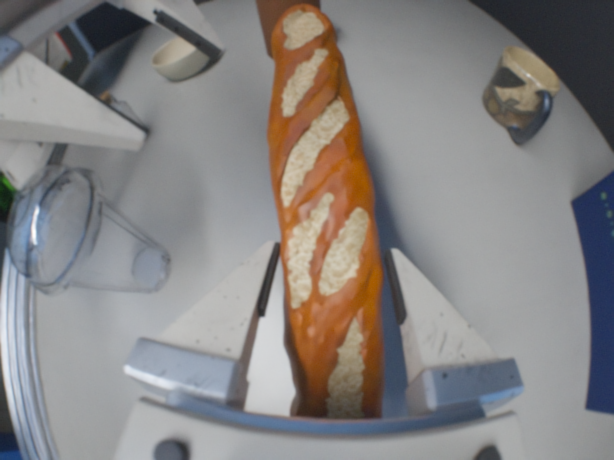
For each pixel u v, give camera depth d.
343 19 0.419
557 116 0.302
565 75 0.327
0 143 0.197
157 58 0.353
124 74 0.428
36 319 0.232
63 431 0.169
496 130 0.289
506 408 0.168
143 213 0.278
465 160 0.273
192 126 0.323
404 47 0.368
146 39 0.497
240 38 0.413
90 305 0.238
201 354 0.053
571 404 0.147
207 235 0.260
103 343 0.221
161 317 0.231
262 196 0.272
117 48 0.519
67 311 0.236
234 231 0.260
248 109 0.324
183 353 0.052
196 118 0.329
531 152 0.273
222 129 0.314
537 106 0.225
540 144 0.278
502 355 0.191
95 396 0.195
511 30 0.420
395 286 0.081
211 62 0.386
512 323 0.201
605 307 0.158
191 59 0.330
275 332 0.221
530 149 0.275
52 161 0.321
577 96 0.319
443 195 0.258
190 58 0.327
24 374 0.171
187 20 0.067
